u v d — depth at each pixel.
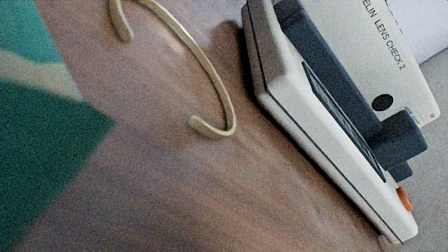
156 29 0.134
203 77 0.147
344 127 0.194
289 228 0.138
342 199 0.232
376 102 0.288
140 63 0.111
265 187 0.140
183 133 0.110
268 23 0.213
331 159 0.203
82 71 0.086
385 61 0.264
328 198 0.206
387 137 0.249
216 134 0.120
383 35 0.250
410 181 0.408
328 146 0.196
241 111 0.163
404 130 0.243
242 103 0.170
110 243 0.066
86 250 0.061
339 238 0.183
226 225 0.102
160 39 0.132
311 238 0.151
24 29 0.074
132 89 0.100
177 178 0.095
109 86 0.092
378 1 0.234
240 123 0.154
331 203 0.206
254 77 0.187
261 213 0.125
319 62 0.217
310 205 0.173
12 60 0.066
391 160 0.256
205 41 0.174
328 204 0.199
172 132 0.105
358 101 0.237
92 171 0.072
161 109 0.107
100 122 0.054
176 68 0.130
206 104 0.135
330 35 0.249
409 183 0.408
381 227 0.250
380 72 0.270
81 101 0.076
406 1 0.402
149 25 0.131
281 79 0.170
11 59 0.066
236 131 0.146
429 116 0.300
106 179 0.074
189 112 0.120
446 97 0.427
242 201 0.118
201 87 0.140
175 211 0.087
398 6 0.406
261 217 0.123
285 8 0.219
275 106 0.177
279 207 0.141
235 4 0.282
